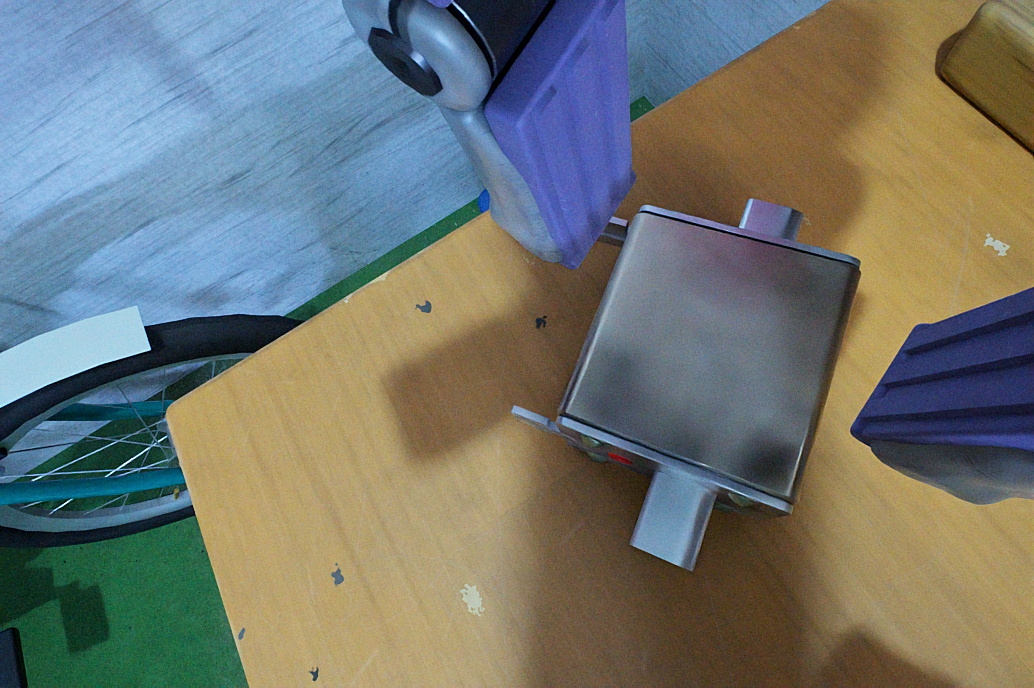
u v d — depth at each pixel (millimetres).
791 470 99
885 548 118
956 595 113
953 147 143
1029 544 113
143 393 1093
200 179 781
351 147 867
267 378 159
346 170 899
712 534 124
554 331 147
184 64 651
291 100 754
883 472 122
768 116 156
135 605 978
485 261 158
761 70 161
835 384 130
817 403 102
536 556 130
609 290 117
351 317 160
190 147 736
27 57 571
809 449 100
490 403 144
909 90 151
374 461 145
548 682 121
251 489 149
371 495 142
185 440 157
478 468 139
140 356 578
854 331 133
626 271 117
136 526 880
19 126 618
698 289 113
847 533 120
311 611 135
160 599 973
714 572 122
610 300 116
